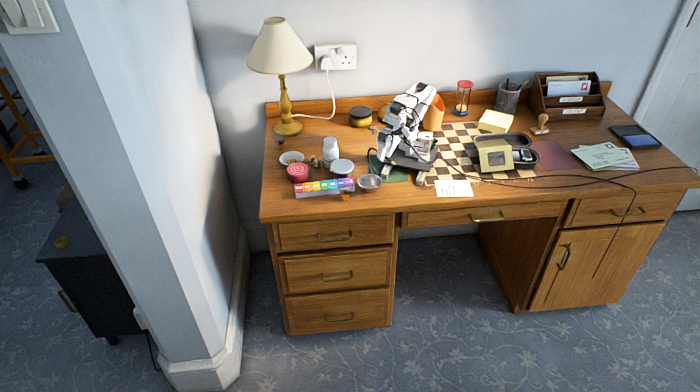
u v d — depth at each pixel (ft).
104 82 2.930
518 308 6.159
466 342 5.905
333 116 5.691
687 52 5.788
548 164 4.830
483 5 5.113
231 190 6.380
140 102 3.251
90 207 3.541
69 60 2.788
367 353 5.802
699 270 6.787
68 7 2.598
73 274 4.960
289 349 5.862
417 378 5.532
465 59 5.519
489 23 5.257
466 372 5.584
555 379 5.498
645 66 5.849
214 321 4.873
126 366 5.710
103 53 2.852
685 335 5.940
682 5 5.345
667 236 7.347
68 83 2.881
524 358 5.718
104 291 5.197
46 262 4.745
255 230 6.909
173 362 5.067
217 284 5.124
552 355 5.745
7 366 5.732
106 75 2.922
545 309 5.902
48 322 6.235
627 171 4.719
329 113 5.733
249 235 6.964
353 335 6.009
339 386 5.468
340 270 4.947
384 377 5.548
